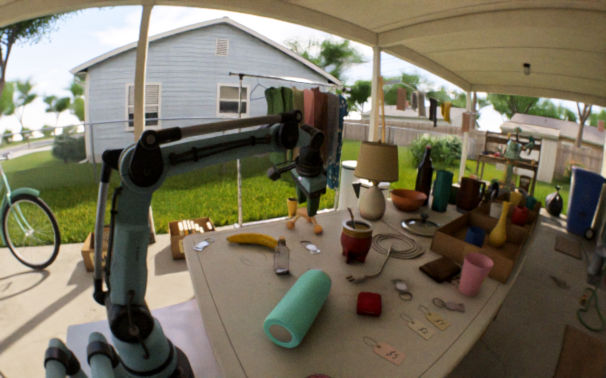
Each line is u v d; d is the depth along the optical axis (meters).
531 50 1.833
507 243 0.703
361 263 0.655
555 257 1.652
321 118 2.211
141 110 1.777
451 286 0.520
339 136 2.403
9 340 0.553
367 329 0.412
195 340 0.498
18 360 0.487
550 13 0.945
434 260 0.606
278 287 0.545
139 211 0.323
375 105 3.043
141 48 1.632
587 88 1.874
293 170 0.616
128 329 0.281
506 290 0.461
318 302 0.425
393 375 0.300
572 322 0.786
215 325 0.409
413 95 3.407
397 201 1.076
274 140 0.436
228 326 0.411
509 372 0.700
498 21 1.435
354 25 2.597
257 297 0.504
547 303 1.081
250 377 0.304
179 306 0.609
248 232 0.828
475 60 2.923
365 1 1.968
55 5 1.066
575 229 2.068
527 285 1.362
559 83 2.348
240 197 2.155
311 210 0.630
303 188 0.595
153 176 0.285
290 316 0.364
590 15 0.587
